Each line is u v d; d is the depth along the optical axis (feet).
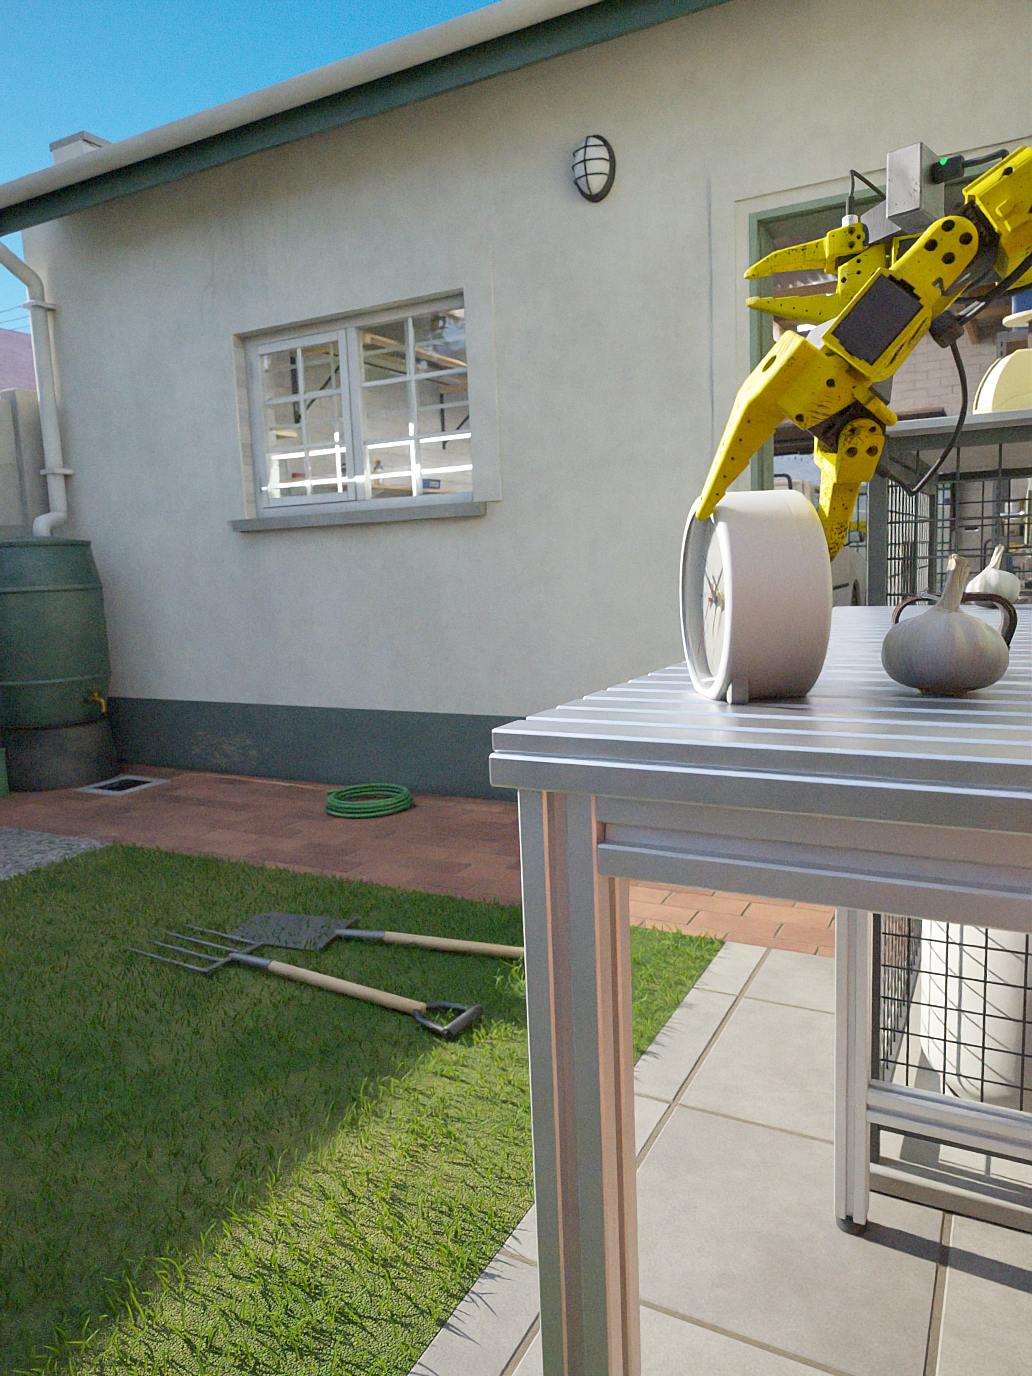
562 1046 1.607
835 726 1.428
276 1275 4.252
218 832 11.589
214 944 7.973
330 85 11.004
